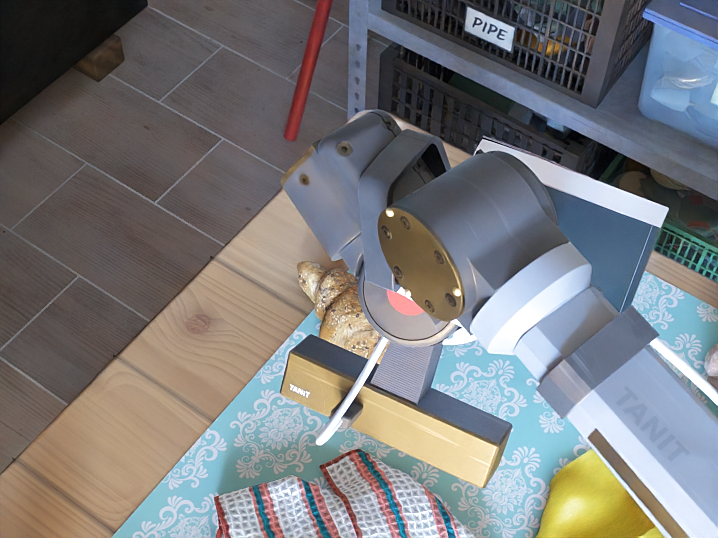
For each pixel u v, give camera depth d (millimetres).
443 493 876
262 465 888
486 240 451
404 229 462
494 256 450
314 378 602
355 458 886
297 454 894
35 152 2100
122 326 1874
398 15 1800
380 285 522
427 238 449
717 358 910
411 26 1791
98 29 2151
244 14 2335
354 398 596
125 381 933
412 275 478
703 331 970
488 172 464
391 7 1796
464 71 1766
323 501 846
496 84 1742
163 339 958
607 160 1986
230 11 2340
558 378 436
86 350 1845
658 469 420
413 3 1782
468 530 841
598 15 1563
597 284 844
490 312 448
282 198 1052
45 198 2036
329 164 518
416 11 1772
